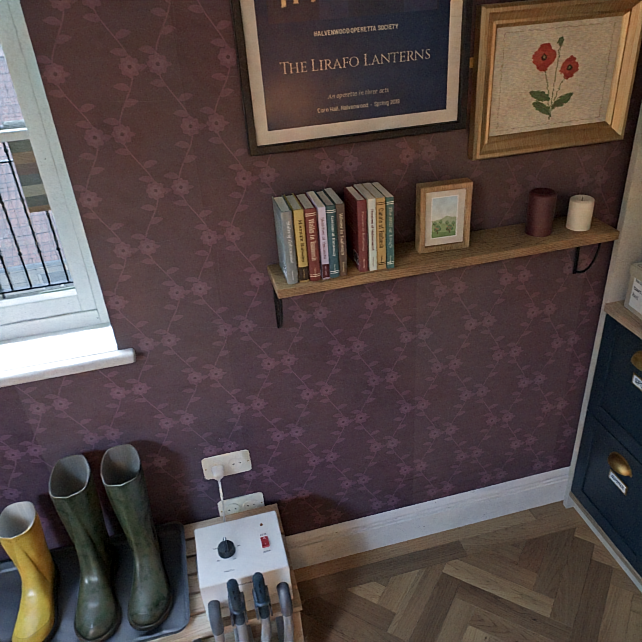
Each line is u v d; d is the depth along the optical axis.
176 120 1.312
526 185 1.605
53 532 1.775
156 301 1.504
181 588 1.664
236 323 1.590
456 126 1.449
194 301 1.529
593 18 1.420
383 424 1.892
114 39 1.210
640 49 1.499
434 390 1.876
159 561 1.659
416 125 1.439
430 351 1.797
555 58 1.444
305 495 1.957
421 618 1.912
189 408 1.682
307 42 1.291
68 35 1.187
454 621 1.897
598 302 1.868
